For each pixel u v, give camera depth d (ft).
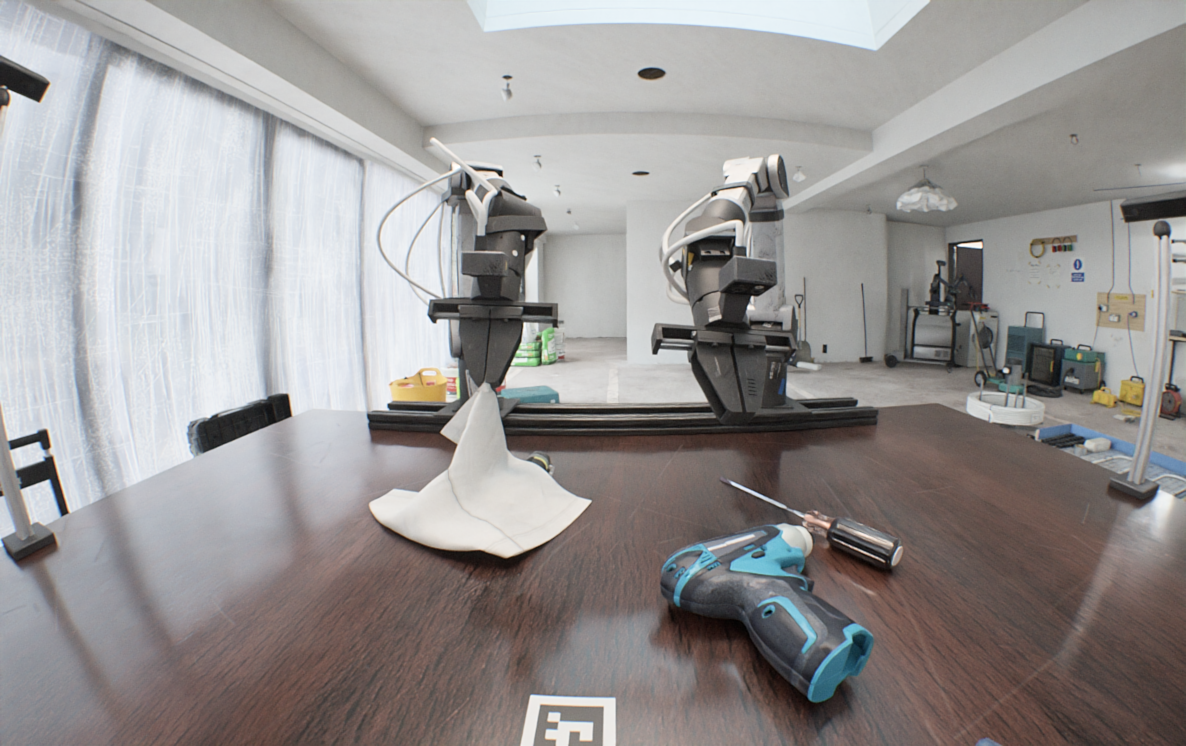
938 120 7.926
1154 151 5.586
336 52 6.305
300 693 0.567
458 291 2.435
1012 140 8.050
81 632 0.409
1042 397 11.377
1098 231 10.960
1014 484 1.390
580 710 0.658
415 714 0.597
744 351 1.371
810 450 2.055
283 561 0.994
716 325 1.405
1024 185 11.253
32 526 0.580
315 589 0.908
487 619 0.912
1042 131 7.039
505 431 2.362
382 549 1.160
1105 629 0.536
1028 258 15.167
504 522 1.275
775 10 6.590
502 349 1.506
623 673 0.761
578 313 32.343
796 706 0.634
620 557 1.215
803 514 1.317
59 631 0.363
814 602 0.759
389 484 1.635
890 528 1.252
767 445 2.163
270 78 5.041
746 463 1.936
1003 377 13.377
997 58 5.631
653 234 19.822
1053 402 10.628
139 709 0.341
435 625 0.866
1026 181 10.801
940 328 16.886
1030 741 0.382
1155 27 2.230
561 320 32.395
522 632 0.877
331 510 1.353
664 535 1.340
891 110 9.283
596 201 19.782
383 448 2.050
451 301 1.537
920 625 0.785
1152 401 1.008
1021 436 1.919
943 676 0.615
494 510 1.333
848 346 20.494
